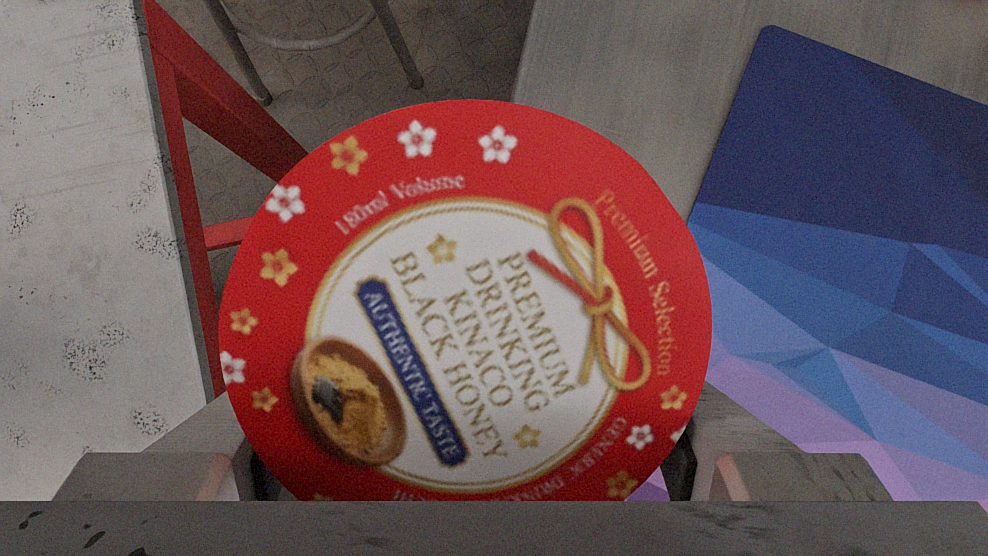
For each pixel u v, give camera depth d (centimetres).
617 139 33.7
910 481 31.9
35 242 38.6
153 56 41.6
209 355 40.2
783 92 33.4
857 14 34.0
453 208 9.6
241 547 7.2
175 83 44.2
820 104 33.3
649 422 10.8
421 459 10.7
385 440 10.6
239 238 103.7
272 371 10.2
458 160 9.4
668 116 33.8
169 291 38.3
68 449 37.7
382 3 99.0
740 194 33.0
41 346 38.1
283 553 7.1
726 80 33.9
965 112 33.2
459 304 10.0
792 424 32.2
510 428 10.7
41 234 38.6
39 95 39.3
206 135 126.1
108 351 38.1
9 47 39.5
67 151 39.0
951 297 32.5
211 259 124.3
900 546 7.3
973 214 32.8
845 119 33.3
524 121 9.3
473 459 10.8
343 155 9.3
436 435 10.6
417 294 9.9
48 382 38.0
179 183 41.3
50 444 37.7
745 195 33.0
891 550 7.2
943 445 32.0
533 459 10.8
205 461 9.5
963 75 33.7
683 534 7.4
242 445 10.5
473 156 9.4
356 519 7.5
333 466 10.7
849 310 32.5
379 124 9.2
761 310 32.6
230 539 7.3
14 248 38.6
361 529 7.4
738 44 34.0
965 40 33.9
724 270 32.8
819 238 32.8
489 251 9.8
